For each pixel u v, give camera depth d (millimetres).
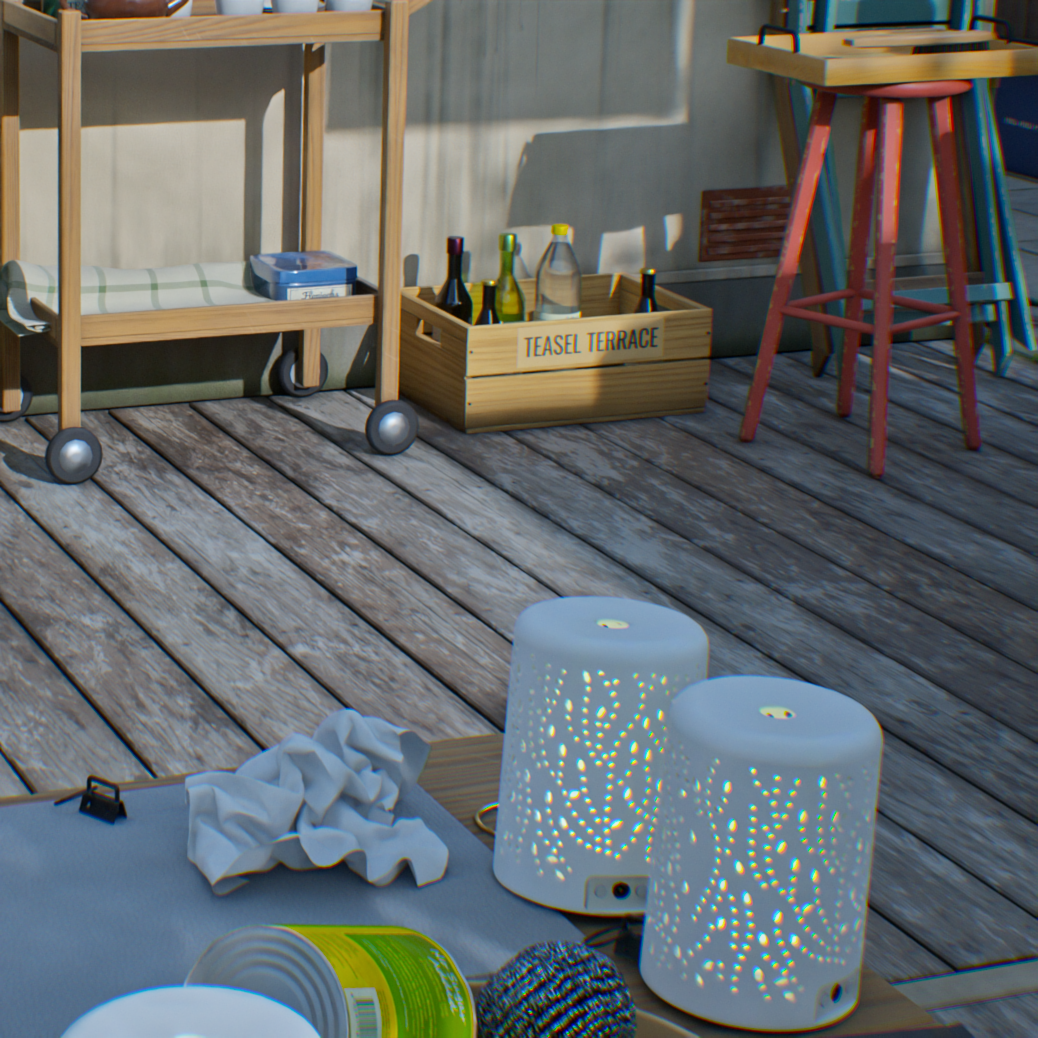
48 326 4709
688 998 1272
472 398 5019
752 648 3943
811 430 5082
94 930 1353
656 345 5125
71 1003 1279
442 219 5347
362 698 3738
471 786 1543
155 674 3818
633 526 4500
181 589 4172
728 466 4847
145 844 1453
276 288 4915
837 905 1257
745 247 5581
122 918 1367
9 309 4790
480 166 5351
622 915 1369
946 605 4133
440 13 5254
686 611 4096
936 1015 2869
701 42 5457
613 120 5427
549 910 1380
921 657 3914
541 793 1373
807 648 3944
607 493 4698
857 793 1249
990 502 4650
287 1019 977
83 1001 1281
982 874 3207
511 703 1395
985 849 3275
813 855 1244
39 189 5058
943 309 4933
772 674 3842
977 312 5448
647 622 1397
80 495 4641
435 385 5137
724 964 1259
